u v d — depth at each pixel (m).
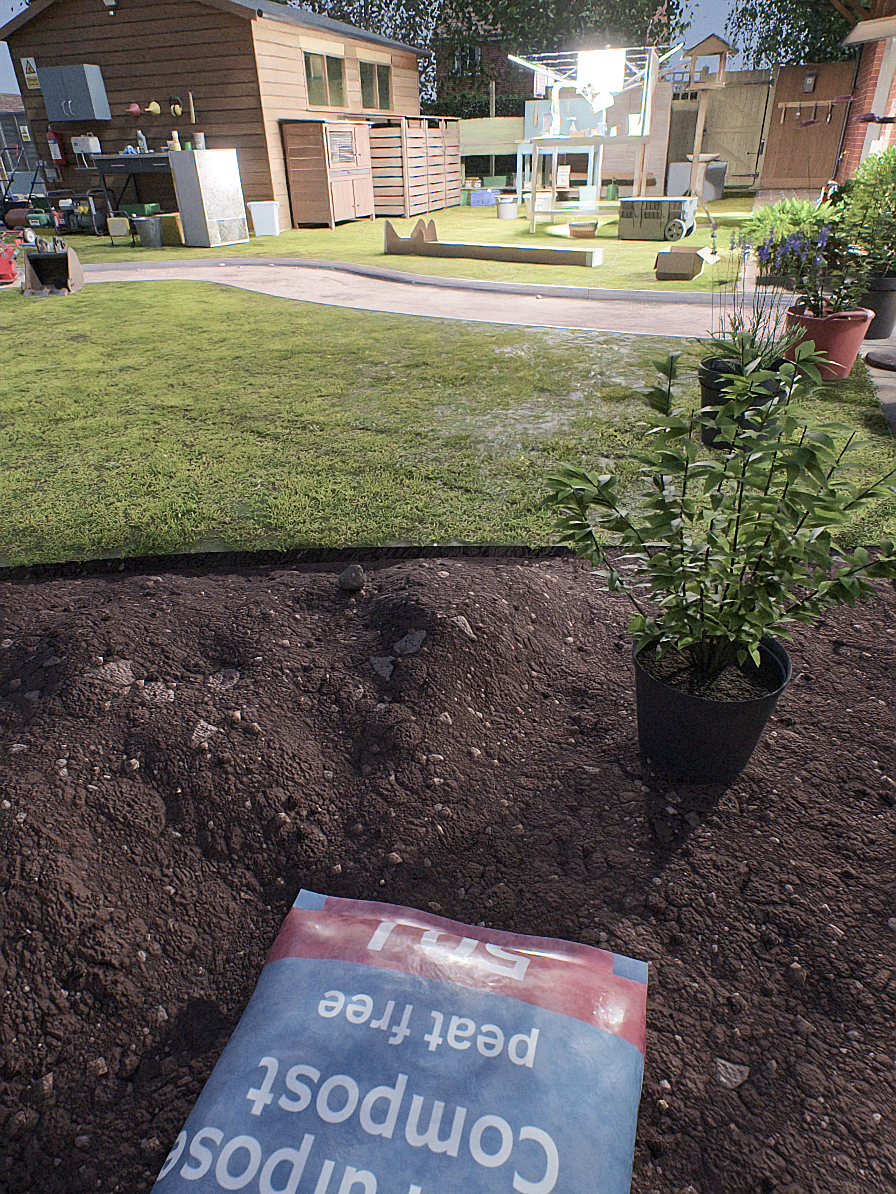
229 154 7.385
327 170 8.577
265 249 7.244
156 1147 0.730
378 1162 0.596
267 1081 0.649
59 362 3.502
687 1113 0.741
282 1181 0.586
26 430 2.663
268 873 0.981
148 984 0.858
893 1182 0.693
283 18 7.949
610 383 2.943
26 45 8.745
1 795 0.918
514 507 1.968
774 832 1.040
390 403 2.791
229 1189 0.582
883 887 0.966
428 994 0.716
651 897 0.958
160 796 1.003
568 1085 0.650
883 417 2.503
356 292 5.371
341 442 2.459
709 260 4.982
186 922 0.917
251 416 2.717
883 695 1.289
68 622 1.232
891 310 3.380
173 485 2.180
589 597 1.576
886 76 10.477
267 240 7.936
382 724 1.151
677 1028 0.820
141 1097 0.767
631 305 4.652
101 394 3.024
